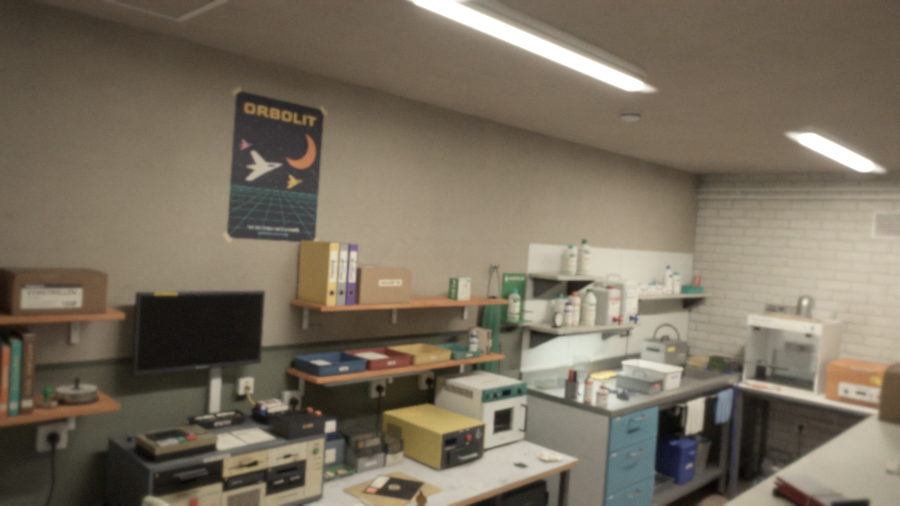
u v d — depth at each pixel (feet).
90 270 7.046
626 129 12.043
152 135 7.810
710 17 6.053
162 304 7.735
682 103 9.634
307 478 8.000
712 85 8.491
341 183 9.783
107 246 7.540
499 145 12.251
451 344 11.561
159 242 7.953
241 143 8.611
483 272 12.175
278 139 8.990
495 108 10.913
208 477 7.090
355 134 9.903
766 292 17.010
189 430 7.398
